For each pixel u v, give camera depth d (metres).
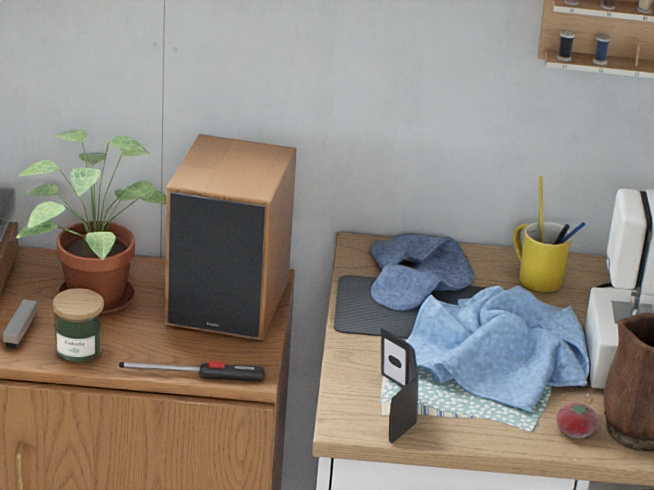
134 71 2.851
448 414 2.502
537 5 2.693
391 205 2.943
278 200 2.721
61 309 2.694
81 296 2.727
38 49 2.847
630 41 2.695
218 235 2.704
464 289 2.788
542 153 2.848
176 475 2.796
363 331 2.674
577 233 2.929
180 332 2.828
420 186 2.914
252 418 2.711
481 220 2.938
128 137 2.745
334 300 2.755
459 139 2.853
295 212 2.974
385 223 2.965
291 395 3.202
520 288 2.686
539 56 2.733
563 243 2.742
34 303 2.835
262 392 2.696
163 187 2.976
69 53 2.845
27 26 2.824
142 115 2.898
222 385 2.705
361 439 2.447
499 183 2.892
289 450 3.278
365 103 2.835
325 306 3.079
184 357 2.768
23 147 2.961
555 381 2.570
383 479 2.489
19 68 2.872
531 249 2.757
